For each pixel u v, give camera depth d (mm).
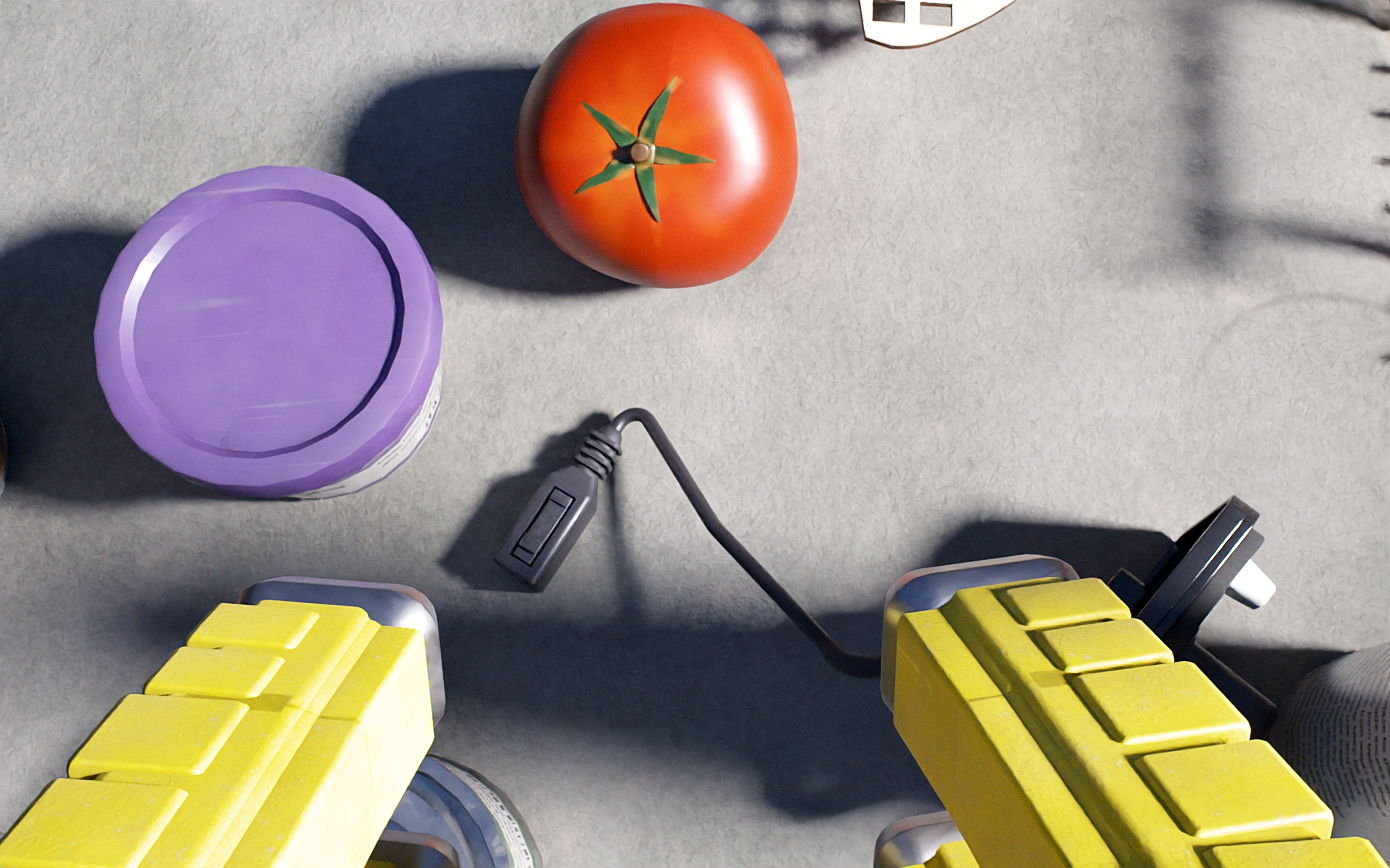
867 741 332
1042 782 115
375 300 313
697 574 344
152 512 354
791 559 344
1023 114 371
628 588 344
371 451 307
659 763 333
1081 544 341
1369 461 343
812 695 335
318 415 306
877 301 360
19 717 343
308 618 136
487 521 350
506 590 345
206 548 351
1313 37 373
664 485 350
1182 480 344
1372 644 332
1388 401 347
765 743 333
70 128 384
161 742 119
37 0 394
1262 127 367
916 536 344
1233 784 112
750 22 382
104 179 379
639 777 332
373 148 378
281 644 132
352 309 312
